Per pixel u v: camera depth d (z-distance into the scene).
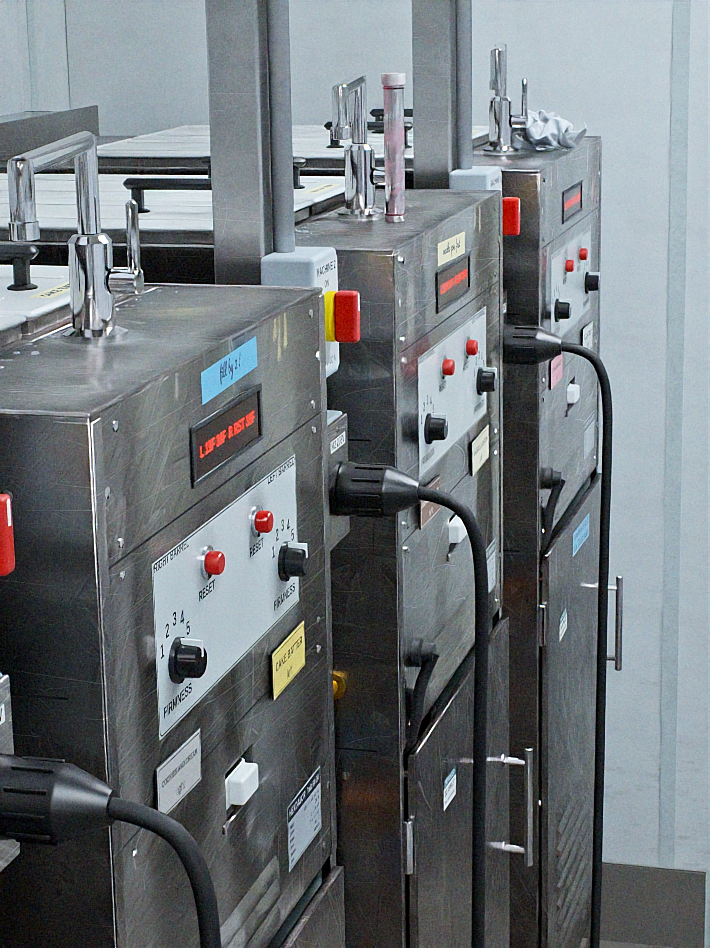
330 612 1.900
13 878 1.436
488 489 2.566
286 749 1.792
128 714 1.428
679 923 3.760
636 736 3.703
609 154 3.472
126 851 1.437
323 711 1.898
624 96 3.443
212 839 1.613
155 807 1.488
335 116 2.113
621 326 3.536
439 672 2.350
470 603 2.474
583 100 3.463
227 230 1.948
